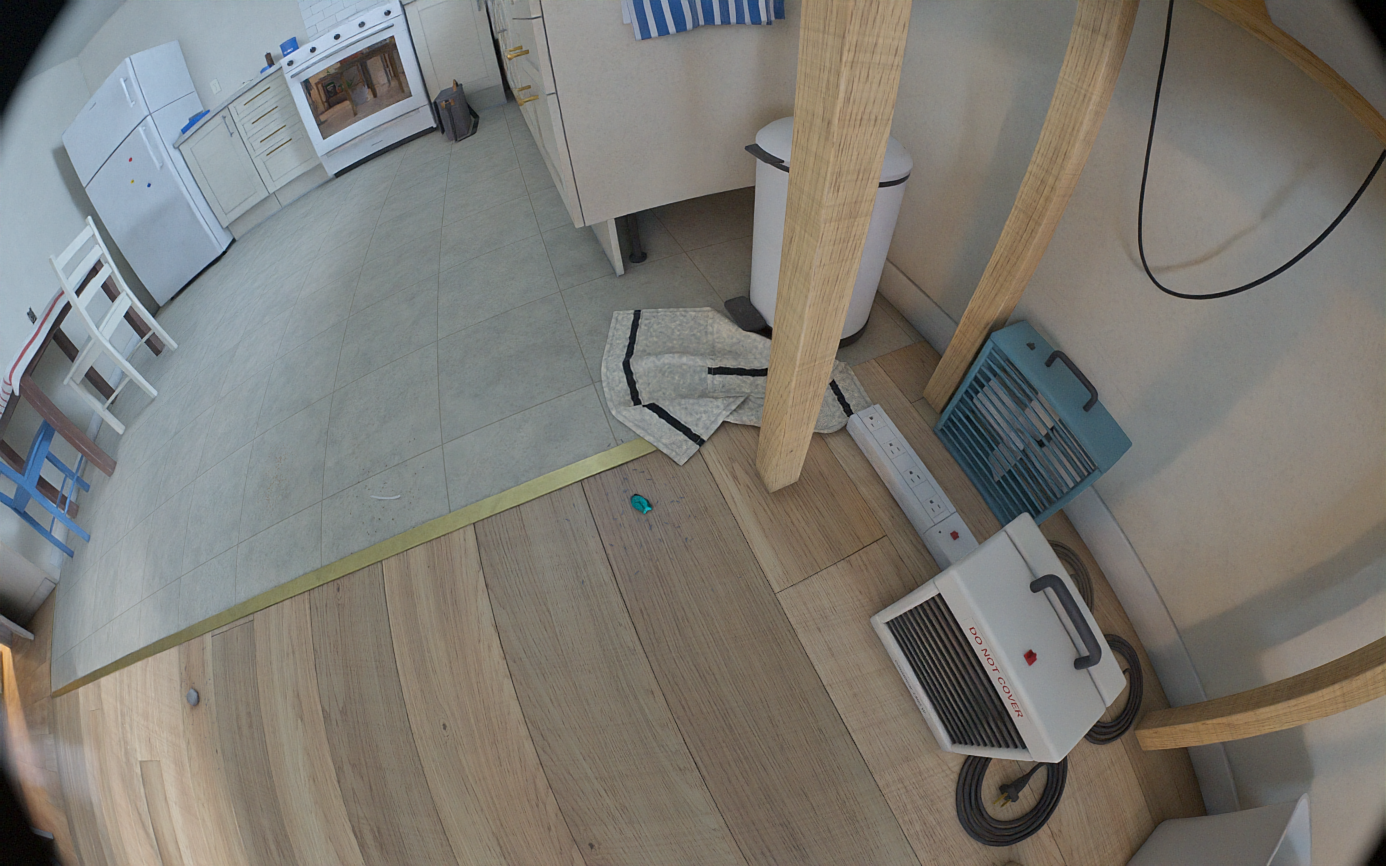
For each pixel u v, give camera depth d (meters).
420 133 1.910
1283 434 0.219
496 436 0.729
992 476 0.653
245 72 1.087
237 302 1.150
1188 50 0.147
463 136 1.760
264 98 1.127
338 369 0.850
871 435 0.670
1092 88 0.244
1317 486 0.171
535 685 0.515
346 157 1.712
